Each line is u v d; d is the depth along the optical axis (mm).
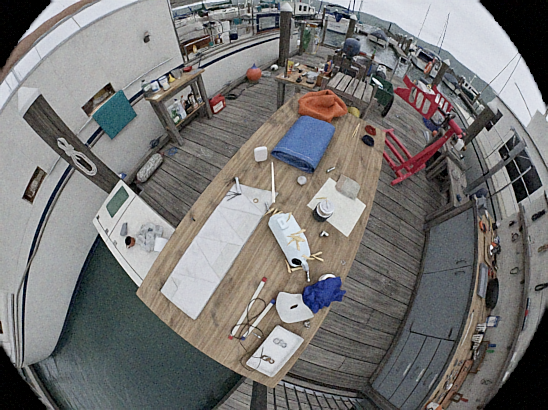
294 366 1110
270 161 1010
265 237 832
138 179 1765
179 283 724
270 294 724
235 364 576
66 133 651
